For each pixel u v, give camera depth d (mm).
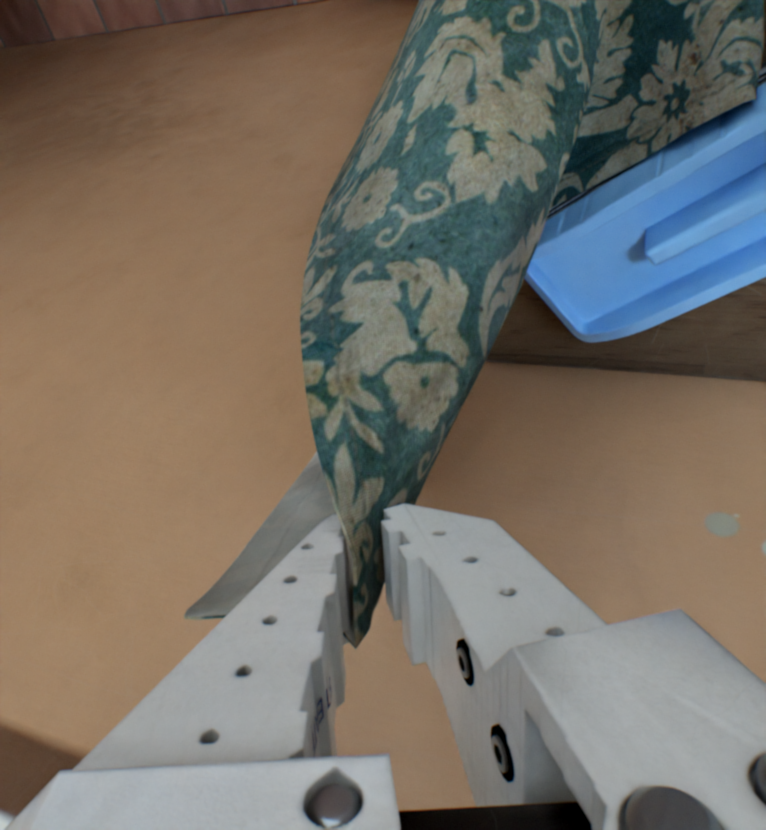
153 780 53
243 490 308
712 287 230
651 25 210
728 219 212
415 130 145
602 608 233
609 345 303
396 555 108
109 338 428
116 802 51
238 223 510
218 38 949
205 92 773
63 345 433
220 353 391
